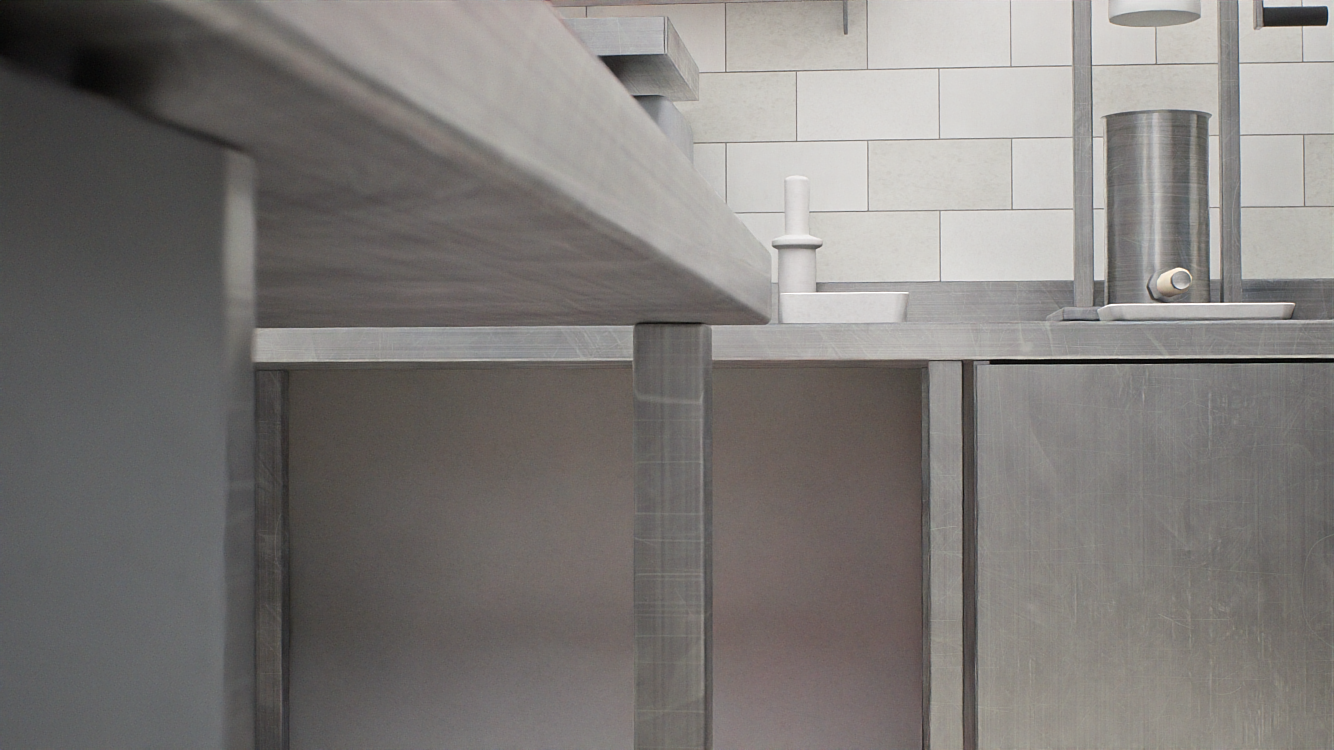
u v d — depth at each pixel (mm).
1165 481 2057
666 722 993
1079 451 2068
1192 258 2398
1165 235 2391
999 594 2075
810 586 2729
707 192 681
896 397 2720
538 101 358
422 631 2790
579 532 2767
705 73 2755
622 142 468
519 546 2776
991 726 2074
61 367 194
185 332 228
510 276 606
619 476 2762
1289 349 2028
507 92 329
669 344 996
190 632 229
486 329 2123
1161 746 2053
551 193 375
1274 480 2045
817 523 2730
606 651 2760
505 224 421
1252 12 2672
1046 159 2700
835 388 2730
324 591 2807
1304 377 2043
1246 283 2653
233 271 283
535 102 355
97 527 202
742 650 2739
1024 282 2686
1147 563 2058
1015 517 2074
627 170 477
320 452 2811
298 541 2812
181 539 227
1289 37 2666
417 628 2791
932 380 2099
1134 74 2689
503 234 448
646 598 995
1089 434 2067
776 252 2740
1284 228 2663
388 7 251
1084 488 2067
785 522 2735
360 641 2800
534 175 355
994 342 2062
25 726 185
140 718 214
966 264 2710
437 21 278
